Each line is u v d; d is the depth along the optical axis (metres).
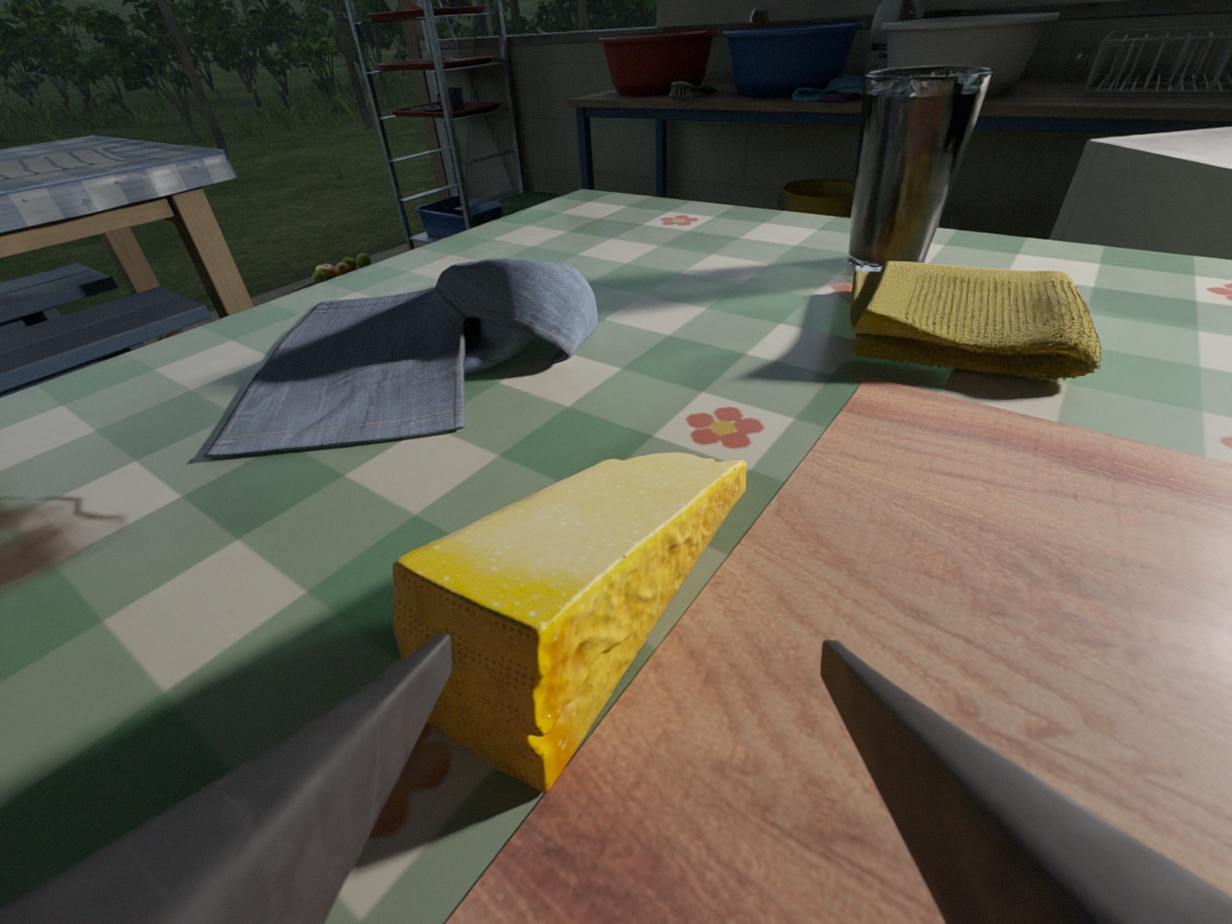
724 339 0.435
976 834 0.076
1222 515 0.265
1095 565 0.246
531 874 0.169
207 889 0.064
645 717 0.205
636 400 0.374
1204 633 0.218
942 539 0.263
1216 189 0.700
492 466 0.327
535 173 2.813
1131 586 0.237
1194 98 1.212
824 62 1.546
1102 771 0.182
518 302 0.404
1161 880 0.064
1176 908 0.060
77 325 1.396
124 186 1.249
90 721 0.216
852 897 0.160
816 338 0.428
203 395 0.413
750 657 0.221
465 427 0.360
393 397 0.384
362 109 7.531
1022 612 0.230
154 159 1.310
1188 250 0.739
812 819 0.176
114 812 0.190
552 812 0.182
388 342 0.451
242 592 0.263
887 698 0.108
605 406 0.370
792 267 0.545
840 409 0.352
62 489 0.333
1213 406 0.332
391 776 0.108
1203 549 0.250
